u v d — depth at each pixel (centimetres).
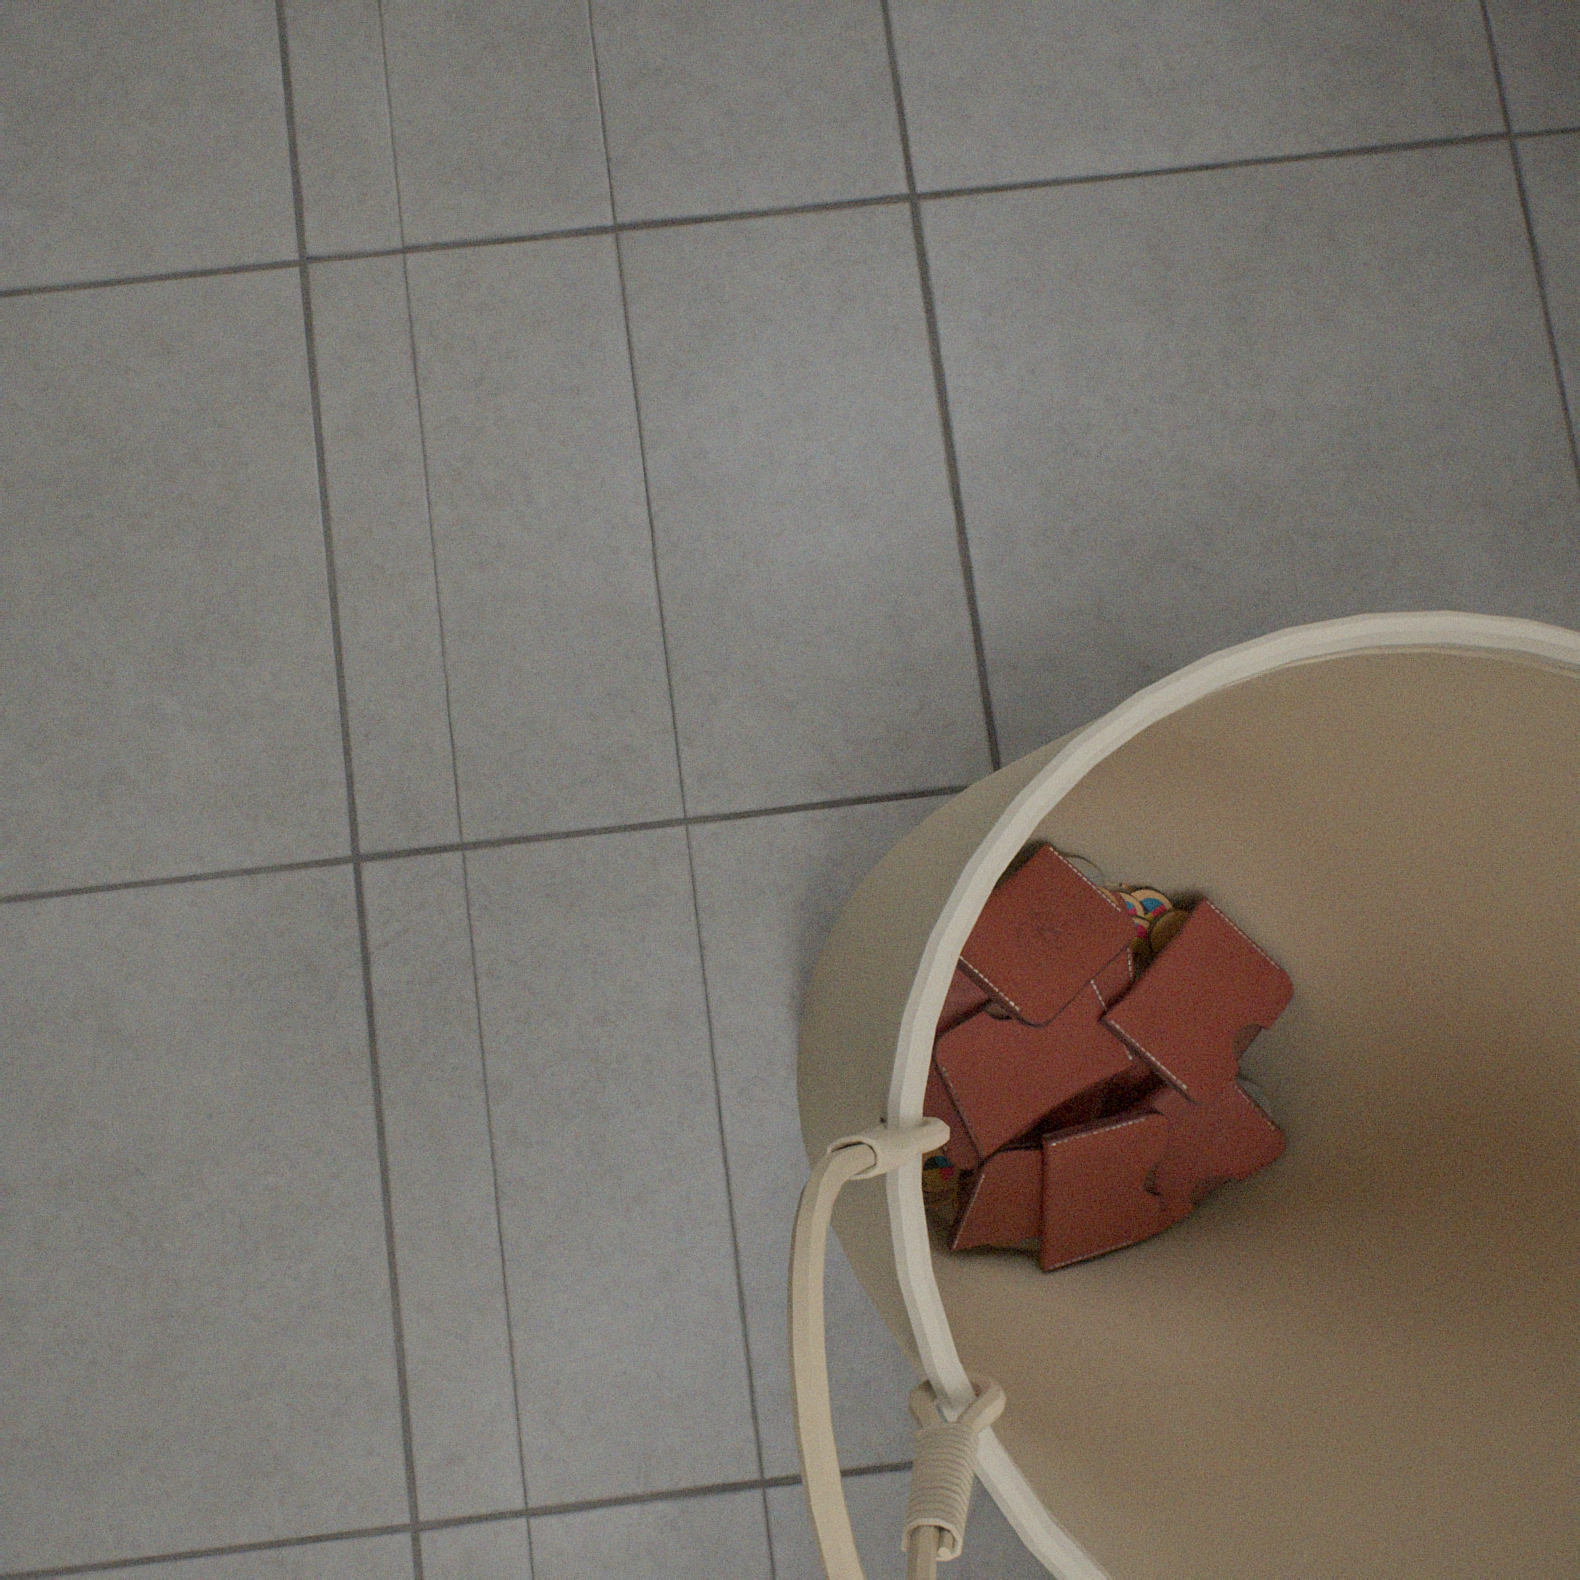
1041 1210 55.2
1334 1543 33.5
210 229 64.6
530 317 64.2
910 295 64.4
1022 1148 53.1
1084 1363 48.8
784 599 62.6
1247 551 63.0
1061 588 62.8
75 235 64.5
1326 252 64.7
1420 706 32.3
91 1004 60.4
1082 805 53.1
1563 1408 34.7
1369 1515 34.7
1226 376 64.0
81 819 61.3
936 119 65.4
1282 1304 49.3
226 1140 59.7
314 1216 59.4
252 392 63.8
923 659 62.4
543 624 62.5
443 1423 58.4
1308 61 65.9
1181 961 54.2
